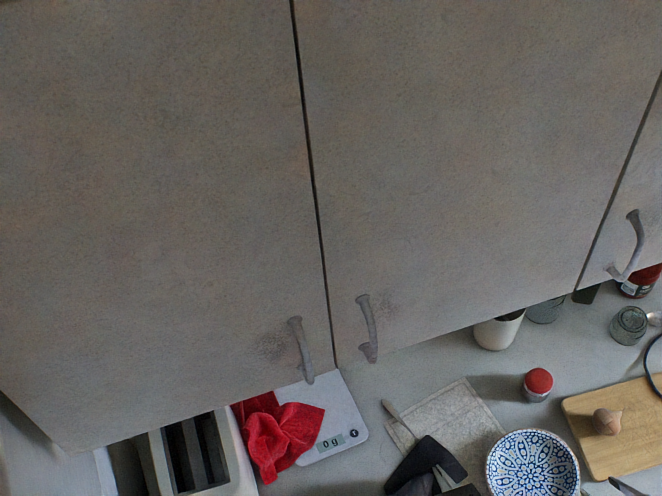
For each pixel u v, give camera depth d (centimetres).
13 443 96.8
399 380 174.4
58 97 60.1
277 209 80.7
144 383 100.2
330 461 165.6
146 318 88.5
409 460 165.1
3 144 61.9
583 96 83.2
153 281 83.3
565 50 76.1
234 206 77.9
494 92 77.6
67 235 72.9
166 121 65.8
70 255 75.3
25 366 87.9
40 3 53.4
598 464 164.9
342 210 84.7
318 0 61.2
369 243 91.9
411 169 83.1
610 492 163.9
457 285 108.3
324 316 102.3
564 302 184.3
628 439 167.6
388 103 73.5
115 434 108.9
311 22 62.7
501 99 78.8
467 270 105.7
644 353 178.8
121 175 69.1
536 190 95.3
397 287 102.8
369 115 74.0
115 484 145.7
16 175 64.9
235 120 68.5
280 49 63.8
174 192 73.2
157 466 144.3
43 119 61.3
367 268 96.3
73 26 55.6
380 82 70.9
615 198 103.8
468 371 175.8
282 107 69.2
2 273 74.1
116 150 66.5
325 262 92.0
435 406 171.5
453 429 169.2
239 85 65.4
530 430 166.1
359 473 164.6
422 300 108.3
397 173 82.8
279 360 108.0
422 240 95.5
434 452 164.9
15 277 75.2
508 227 100.2
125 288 82.6
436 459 163.6
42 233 71.6
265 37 62.3
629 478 165.4
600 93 83.8
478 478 163.5
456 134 80.9
